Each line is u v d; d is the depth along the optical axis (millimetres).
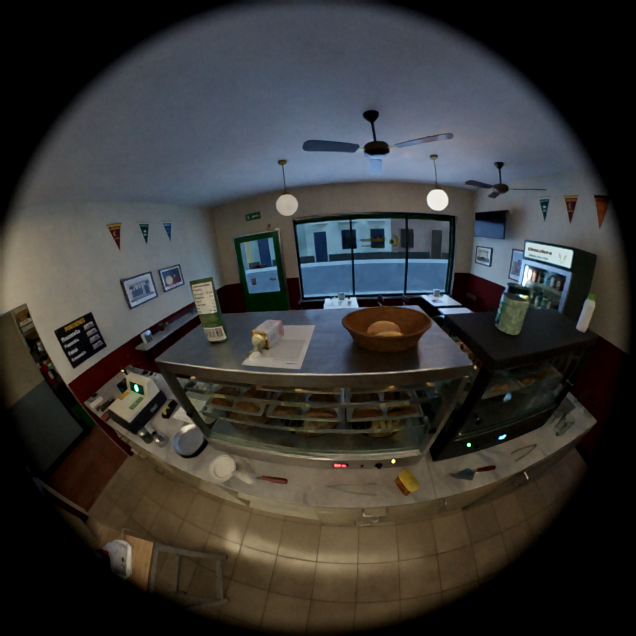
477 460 526
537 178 957
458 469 529
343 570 555
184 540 656
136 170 955
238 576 488
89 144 388
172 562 445
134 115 419
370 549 674
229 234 3391
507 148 776
